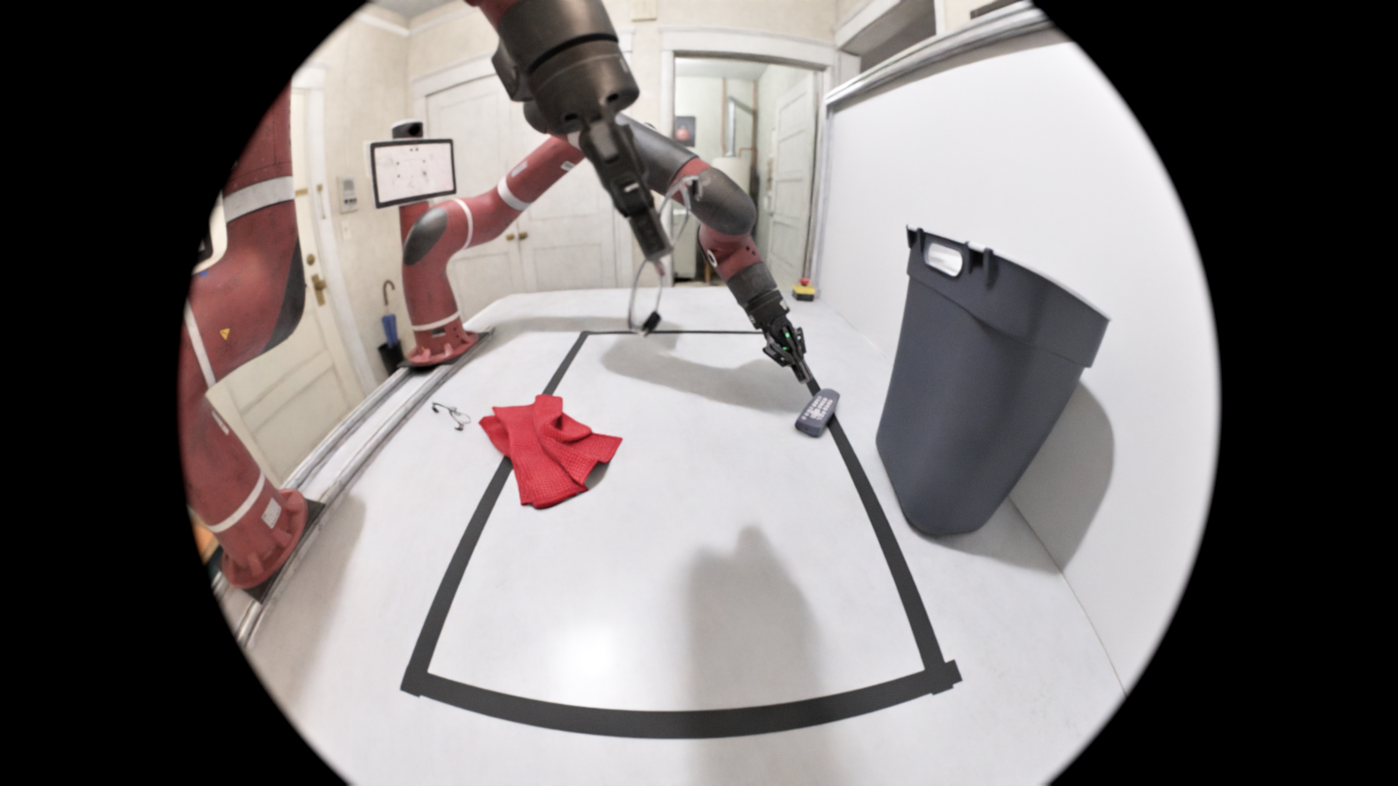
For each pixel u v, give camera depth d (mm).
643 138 445
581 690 258
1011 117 334
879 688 253
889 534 420
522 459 505
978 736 181
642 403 681
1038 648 239
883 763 187
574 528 428
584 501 469
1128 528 218
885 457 501
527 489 457
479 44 1267
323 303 1209
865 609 332
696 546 414
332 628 234
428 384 674
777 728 232
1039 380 252
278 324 236
